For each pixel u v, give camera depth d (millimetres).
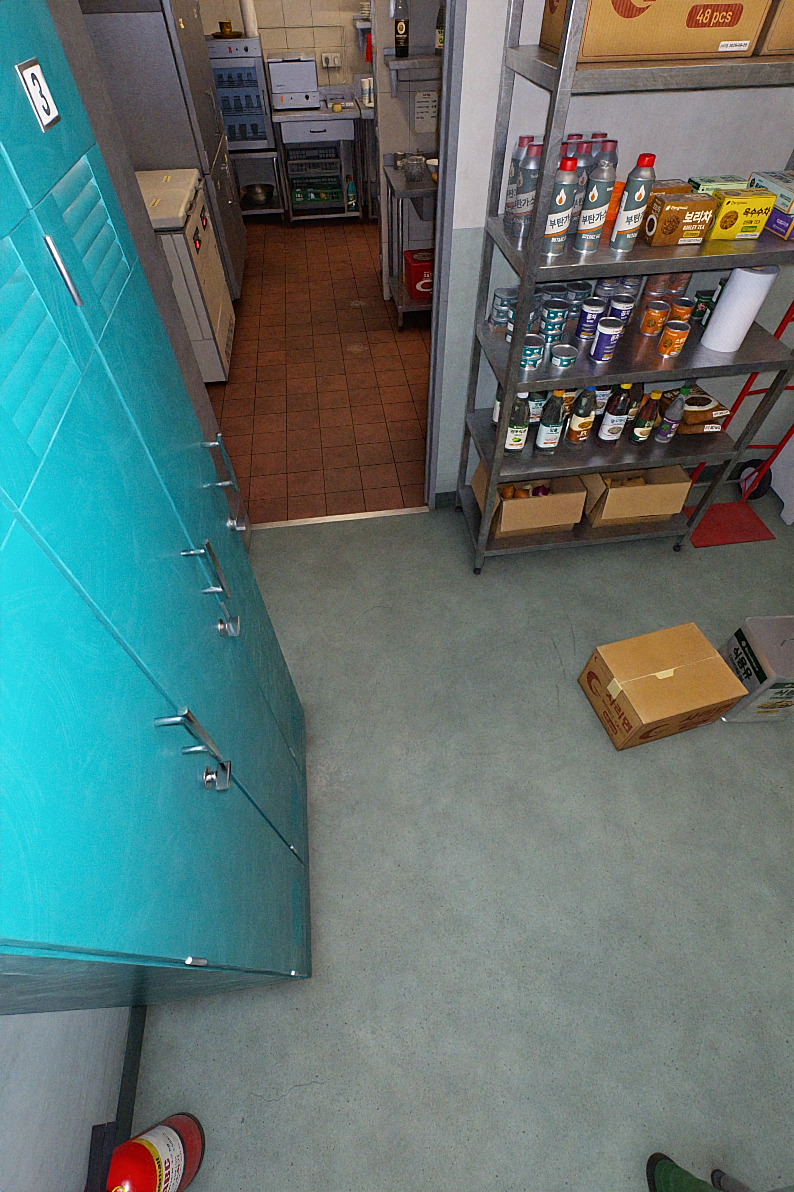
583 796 1703
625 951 1440
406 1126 1232
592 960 1429
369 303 4072
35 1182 921
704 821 1650
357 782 1741
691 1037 1326
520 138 1382
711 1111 1242
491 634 2107
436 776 1750
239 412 3139
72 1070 1056
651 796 1700
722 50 1105
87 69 1189
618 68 1049
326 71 4762
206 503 906
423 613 2177
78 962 442
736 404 2070
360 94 4903
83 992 718
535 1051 1313
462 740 1828
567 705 1906
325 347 3634
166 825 584
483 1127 1230
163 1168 1015
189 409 869
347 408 3151
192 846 655
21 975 460
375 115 3603
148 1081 1287
